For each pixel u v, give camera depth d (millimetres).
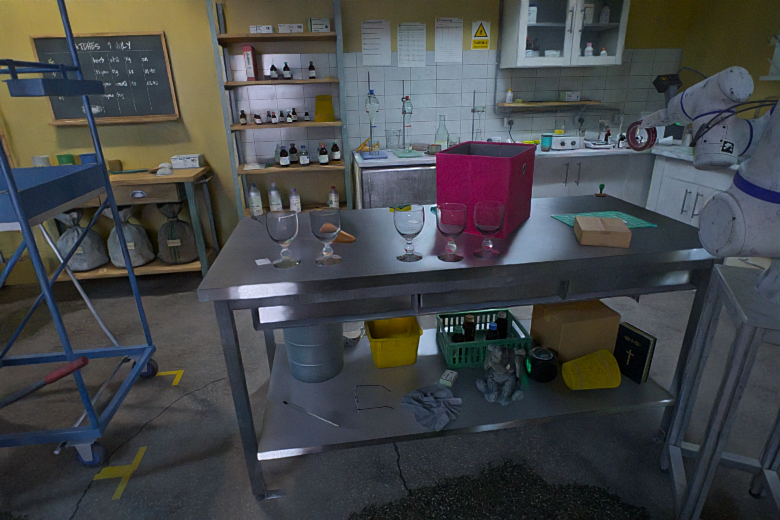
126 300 3085
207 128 3192
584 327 1834
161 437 1835
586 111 3527
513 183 1449
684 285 1523
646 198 3287
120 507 1522
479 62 3290
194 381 2192
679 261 1421
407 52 3193
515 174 1446
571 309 1914
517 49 2990
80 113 3022
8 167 1264
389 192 2950
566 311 1899
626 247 1389
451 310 1401
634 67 3467
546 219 1711
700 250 1373
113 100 3023
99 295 3175
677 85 1314
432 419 1585
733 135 1138
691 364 1416
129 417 1955
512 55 3070
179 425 1901
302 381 1809
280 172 3382
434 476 1617
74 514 1498
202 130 3192
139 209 3333
